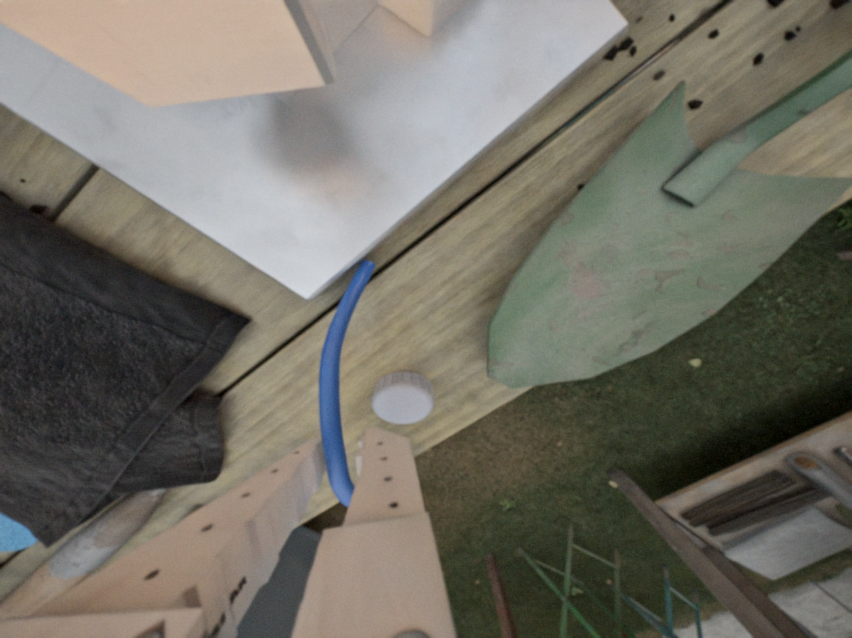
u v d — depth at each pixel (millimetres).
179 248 122
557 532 1416
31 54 86
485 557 1476
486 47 88
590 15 86
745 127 100
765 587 1636
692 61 103
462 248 125
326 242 107
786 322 1041
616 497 1352
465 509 1364
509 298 108
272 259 109
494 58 89
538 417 1183
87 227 119
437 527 1407
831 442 984
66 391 121
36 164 110
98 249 117
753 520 957
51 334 121
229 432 158
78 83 89
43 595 164
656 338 107
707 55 103
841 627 1829
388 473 70
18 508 142
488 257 127
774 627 723
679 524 1154
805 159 115
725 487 1051
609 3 85
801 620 1790
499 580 1356
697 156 112
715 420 1206
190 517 60
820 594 1691
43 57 87
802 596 1695
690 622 1775
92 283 113
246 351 140
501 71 90
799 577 1607
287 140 95
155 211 117
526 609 1671
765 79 105
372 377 147
